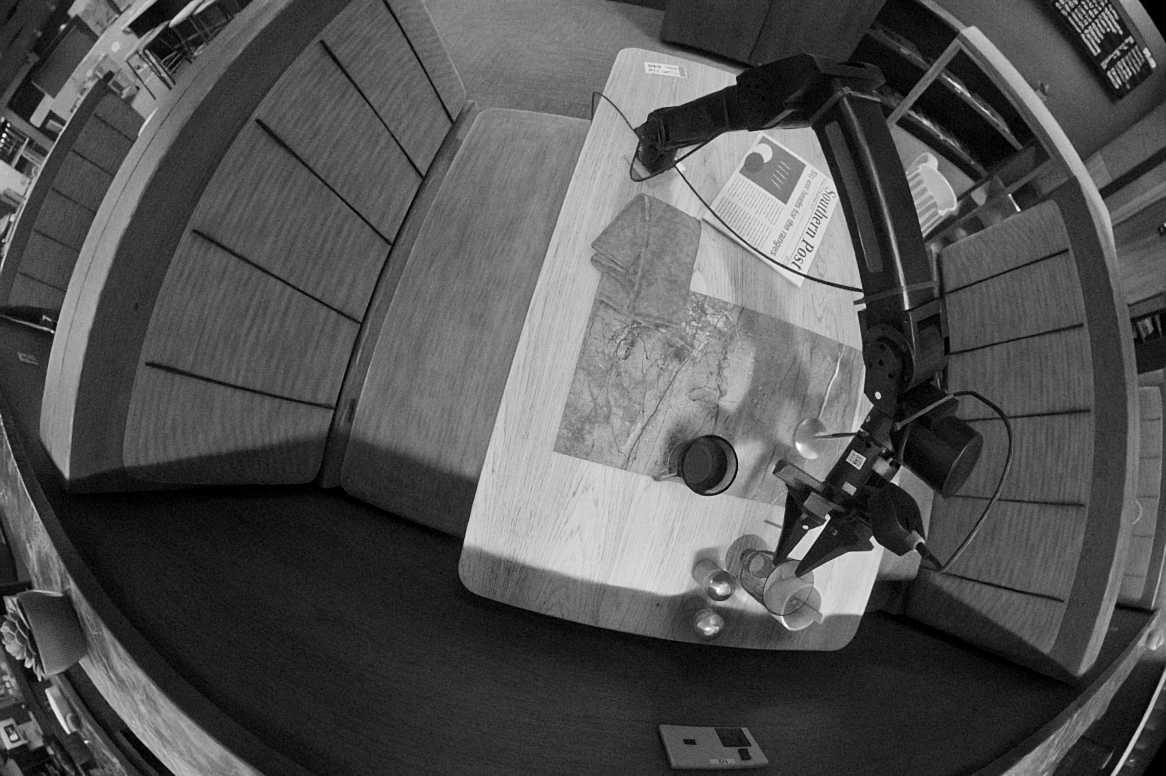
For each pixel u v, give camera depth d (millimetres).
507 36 1575
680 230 554
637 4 1610
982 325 660
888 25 1022
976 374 670
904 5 834
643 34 1567
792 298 572
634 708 366
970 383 689
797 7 1005
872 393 269
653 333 564
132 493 354
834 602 501
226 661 213
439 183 958
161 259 330
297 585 410
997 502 524
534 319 572
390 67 595
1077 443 329
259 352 550
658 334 563
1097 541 215
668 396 551
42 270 573
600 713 347
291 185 510
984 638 420
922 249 211
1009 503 487
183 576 283
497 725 291
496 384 841
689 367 556
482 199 898
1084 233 290
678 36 1439
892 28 1024
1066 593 252
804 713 353
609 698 382
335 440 825
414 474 812
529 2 1634
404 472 813
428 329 854
